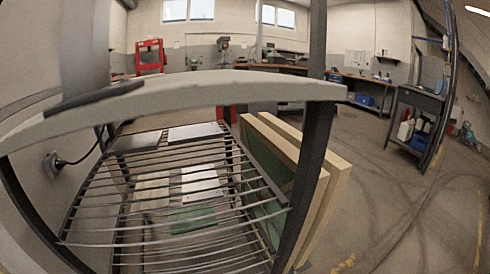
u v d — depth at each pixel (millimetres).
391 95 3138
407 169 1327
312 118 212
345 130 2302
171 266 596
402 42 2386
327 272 589
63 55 57
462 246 340
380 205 946
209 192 585
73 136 407
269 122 661
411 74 2569
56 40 207
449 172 1159
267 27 4475
